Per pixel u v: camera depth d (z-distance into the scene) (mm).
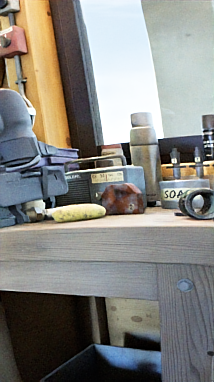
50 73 1104
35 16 968
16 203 717
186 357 638
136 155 950
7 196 697
